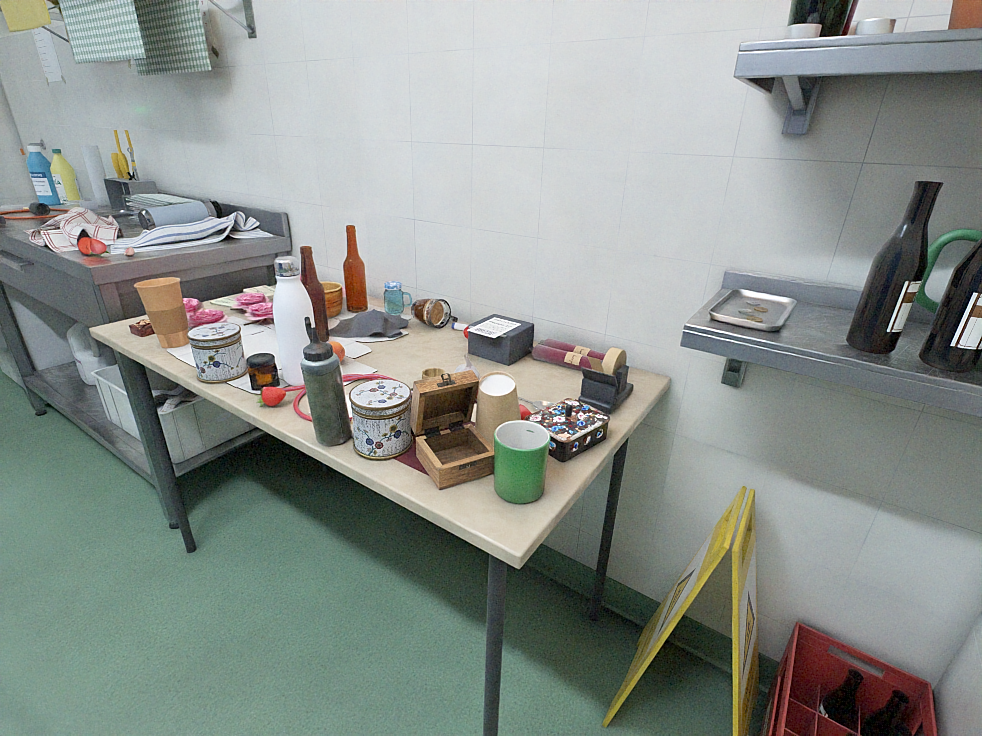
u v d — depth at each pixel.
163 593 1.453
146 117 2.029
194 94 1.794
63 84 2.348
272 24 1.467
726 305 0.877
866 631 1.069
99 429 1.860
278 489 1.887
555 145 1.105
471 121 1.203
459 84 1.189
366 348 1.209
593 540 1.419
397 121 1.327
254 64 1.566
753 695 1.155
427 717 1.167
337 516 1.766
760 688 1.253
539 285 1.245
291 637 1.340
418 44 1.216
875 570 1.018
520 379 1.089
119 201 2.164
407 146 1.335
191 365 1.096
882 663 1.051
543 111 1.095
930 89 0.750
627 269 1.105
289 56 1.470
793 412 1.008
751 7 0.837
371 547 1.639
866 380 0.679
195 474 1.953
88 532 1.659
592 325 1.199
